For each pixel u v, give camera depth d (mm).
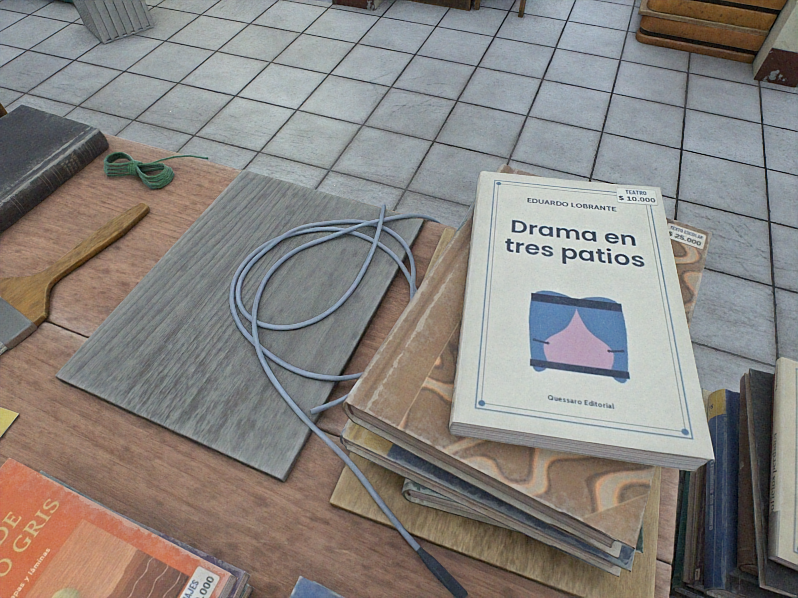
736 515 451
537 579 327
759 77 2059
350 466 368
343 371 425
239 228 520
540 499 257
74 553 301
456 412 266
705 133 1854
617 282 317
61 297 480
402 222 523
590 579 326
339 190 1679
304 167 1752
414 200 1647
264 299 465
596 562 302
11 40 2337
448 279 344
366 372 302
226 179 580
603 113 1932
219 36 2325
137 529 309
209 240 510
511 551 337
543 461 269
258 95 2024
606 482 262
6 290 474
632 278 318
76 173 590
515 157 1775
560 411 266
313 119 1921
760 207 1617
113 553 301
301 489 372
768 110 1943
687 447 252
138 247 518
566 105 1965
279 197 547
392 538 351
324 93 2028
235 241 509
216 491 371
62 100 2023
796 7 1844
